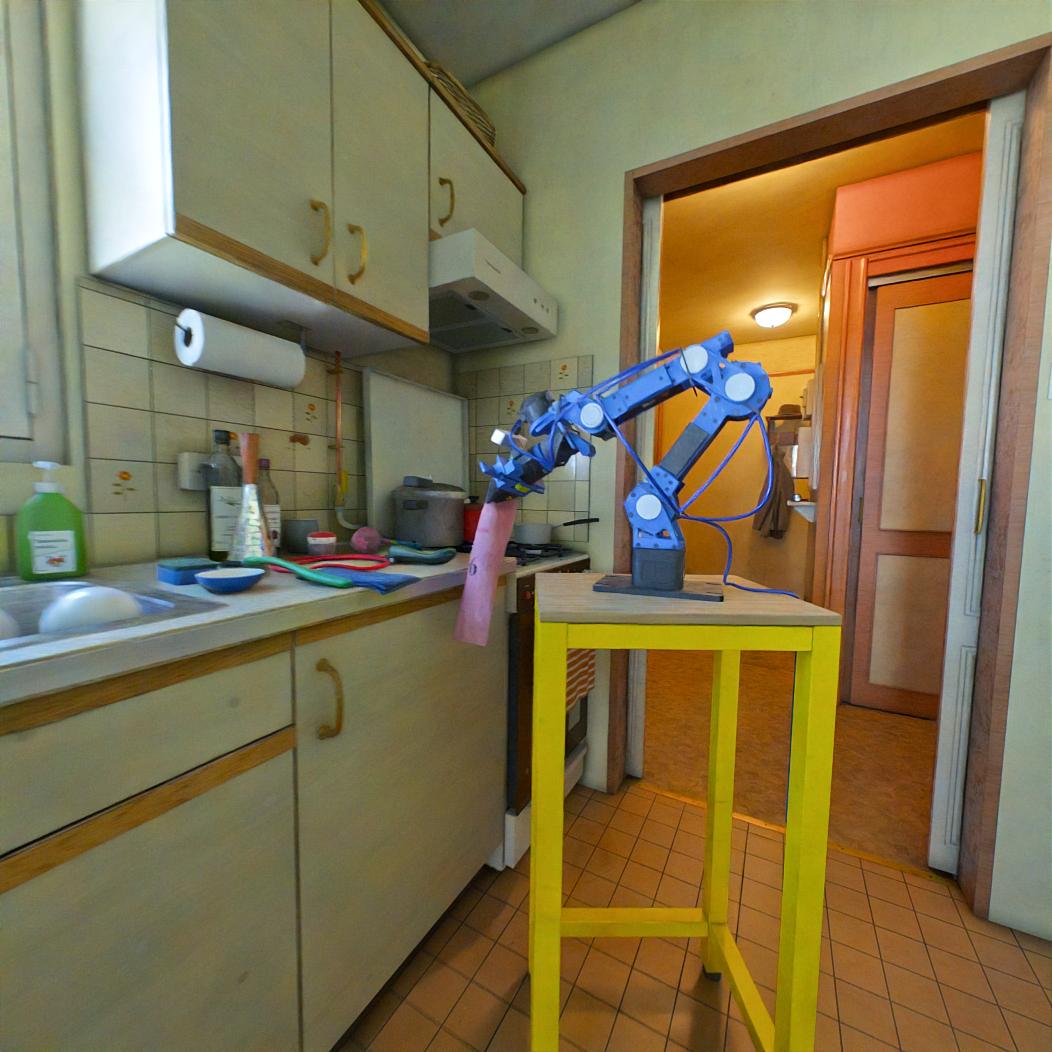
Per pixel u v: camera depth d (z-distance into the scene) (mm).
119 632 499
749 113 1324
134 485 962
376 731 828
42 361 865
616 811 1555
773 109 1295
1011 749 1132
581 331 1602
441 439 1736
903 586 2262
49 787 454
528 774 1274
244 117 825
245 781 625
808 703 661
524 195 1677
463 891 1208
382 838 854
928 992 995
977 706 1224
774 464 4376
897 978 1023
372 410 1444
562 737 656
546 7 1472
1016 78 1117
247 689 621
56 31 839
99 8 809
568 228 1604
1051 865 1109
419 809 941
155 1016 544
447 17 1508
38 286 855
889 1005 968
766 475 4421
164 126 733
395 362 1597
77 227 876
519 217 1654
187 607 602
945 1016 949
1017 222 1149
